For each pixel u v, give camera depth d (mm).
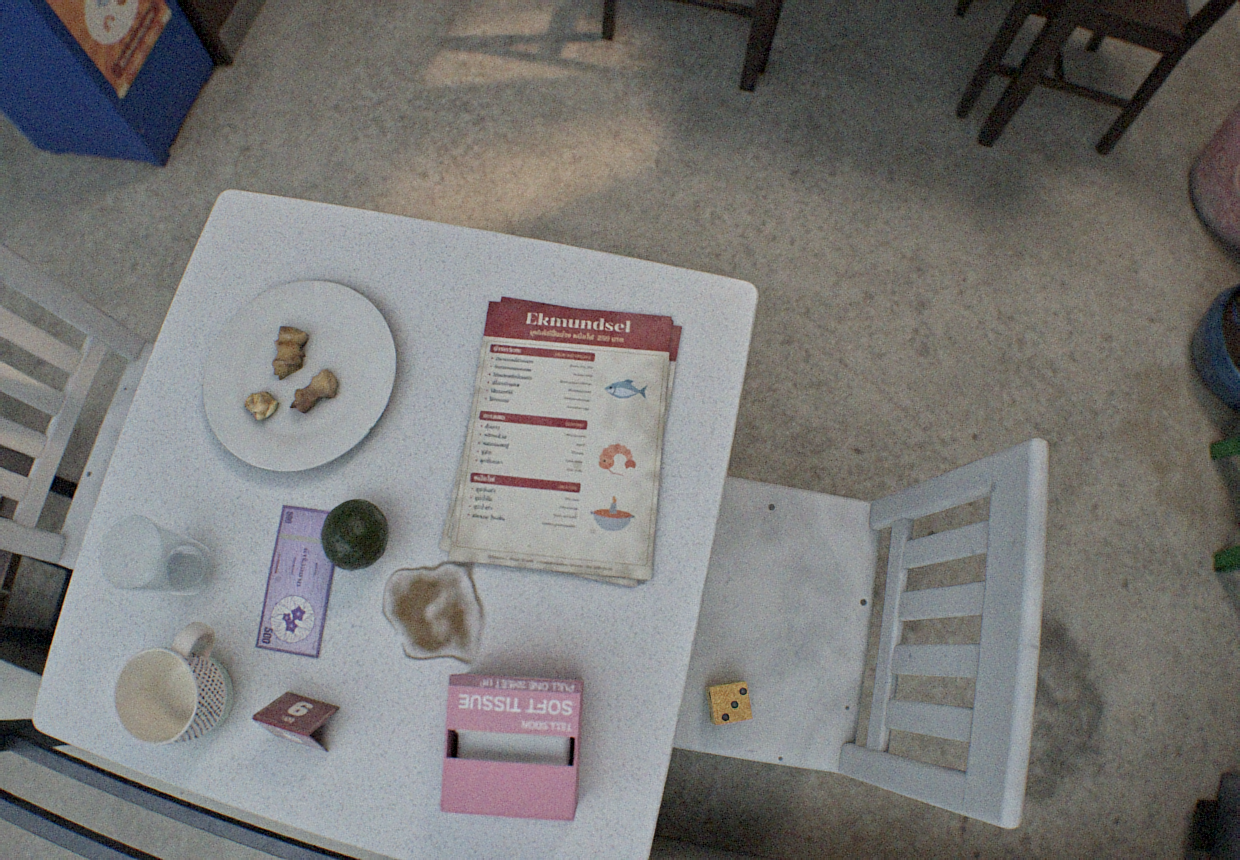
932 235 1763
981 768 719
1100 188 1811
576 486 820
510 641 779
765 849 1389
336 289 872
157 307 1716
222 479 827
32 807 769
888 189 1799
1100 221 1782
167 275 1740
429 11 1965
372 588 794
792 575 1104
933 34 1948
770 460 1608
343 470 830
